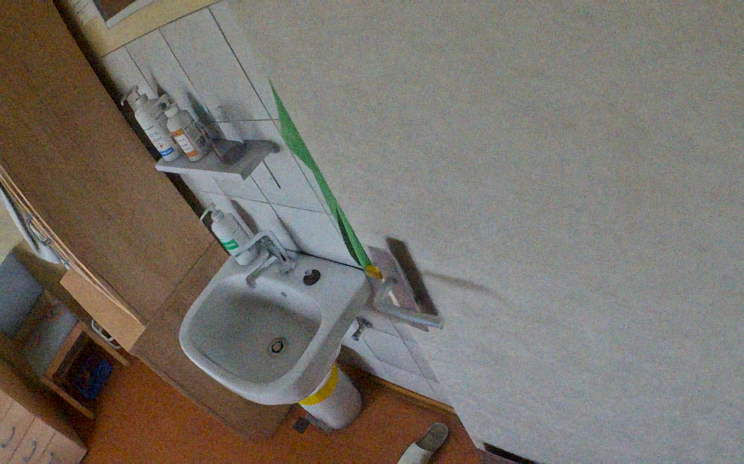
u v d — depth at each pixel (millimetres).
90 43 1043
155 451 2017
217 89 884
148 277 1340
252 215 1267
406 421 1707
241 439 1909
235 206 1286
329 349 1048
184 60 864
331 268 1181
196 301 1302
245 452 1856
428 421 1674
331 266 1186
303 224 1136
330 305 1098
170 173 1408
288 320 1307
